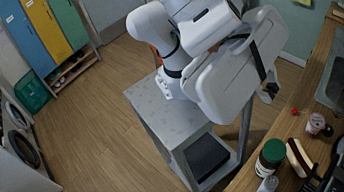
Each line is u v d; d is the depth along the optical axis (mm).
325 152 538
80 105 2314
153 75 937
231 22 174
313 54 846
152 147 1746
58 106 2408
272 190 461
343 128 566
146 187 1507
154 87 883
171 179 1516
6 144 1176
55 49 2219
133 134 1878
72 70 2679
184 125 724
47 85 2349
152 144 1767
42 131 2168
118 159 1727
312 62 813
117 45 3043
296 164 514
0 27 1786
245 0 1695
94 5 2655
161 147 1277
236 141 1614
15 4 1536
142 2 3229
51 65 2267
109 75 2567
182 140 685
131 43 2978
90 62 2798
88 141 1926
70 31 2269
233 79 253
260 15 250
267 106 1762
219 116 248
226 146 1449
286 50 2027
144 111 805
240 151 1226
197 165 1298
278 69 2027
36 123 2296
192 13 216
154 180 1536
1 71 2048
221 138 1665
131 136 1868
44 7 1848
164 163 1622
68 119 2202
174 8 224
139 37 576
